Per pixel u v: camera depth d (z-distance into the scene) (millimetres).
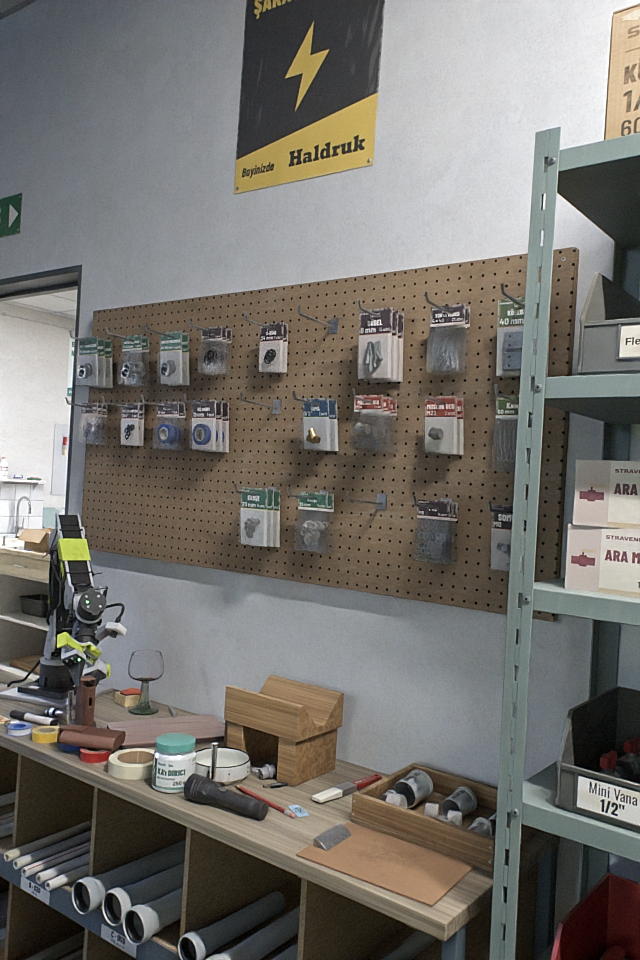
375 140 1774
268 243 1953
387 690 1701
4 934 1946
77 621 1919
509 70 1588
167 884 1668
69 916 1693
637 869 1388
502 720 1125
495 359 1555
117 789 1558
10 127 2654
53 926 1972
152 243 2211
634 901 1251
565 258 1479
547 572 1477
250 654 1938
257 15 2001
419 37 1716
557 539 1468
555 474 1475
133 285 2253
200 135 2111
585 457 1466
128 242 2272
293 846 1333
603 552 1100
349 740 1755
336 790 1550
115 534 2223
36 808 1918
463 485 1586
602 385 1063
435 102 1686
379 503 1689
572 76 1511
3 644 5741
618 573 1086
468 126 1637
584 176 1124
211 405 1927
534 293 1121
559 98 1524
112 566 2262
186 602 2078
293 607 1863
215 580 2018
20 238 2598
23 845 1890
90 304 2367
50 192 2507
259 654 1921
